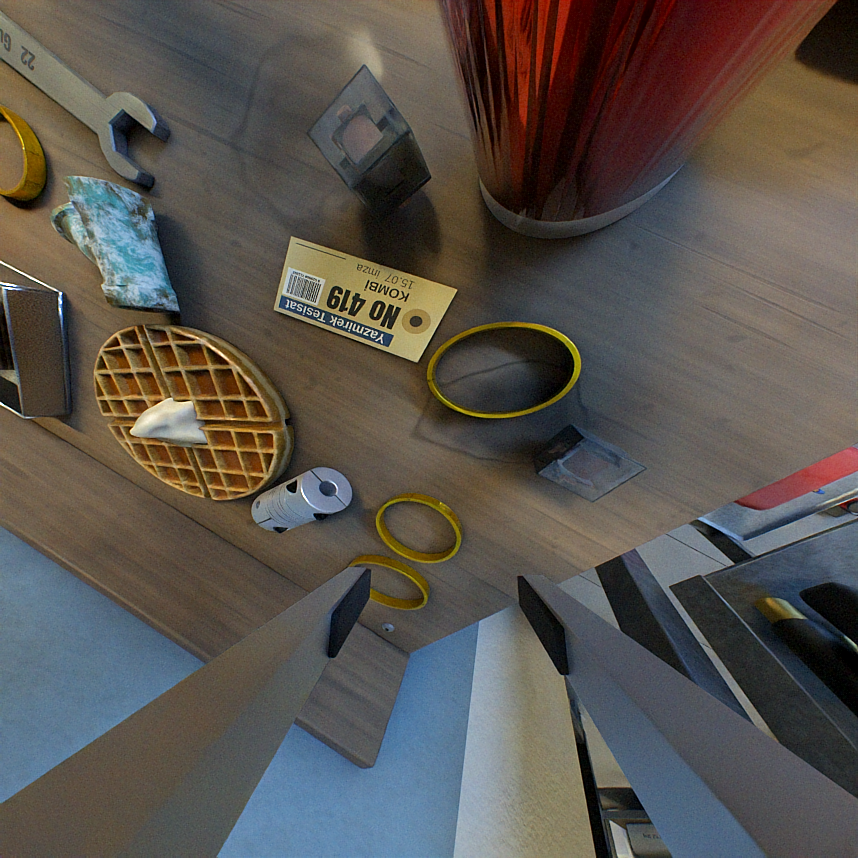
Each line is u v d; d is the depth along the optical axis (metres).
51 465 0.266
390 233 0.133
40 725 0.157
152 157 0.152
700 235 0.103
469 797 0.206
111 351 0.201
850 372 0.105
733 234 0.101
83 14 0.136
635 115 0.054
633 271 0.112
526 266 0.122
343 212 0.135
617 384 0.129
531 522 0.169
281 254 0.152
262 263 0.157
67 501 0.245
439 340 0.145
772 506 0.570
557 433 0.145
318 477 0.181
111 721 0.168
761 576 0.260
